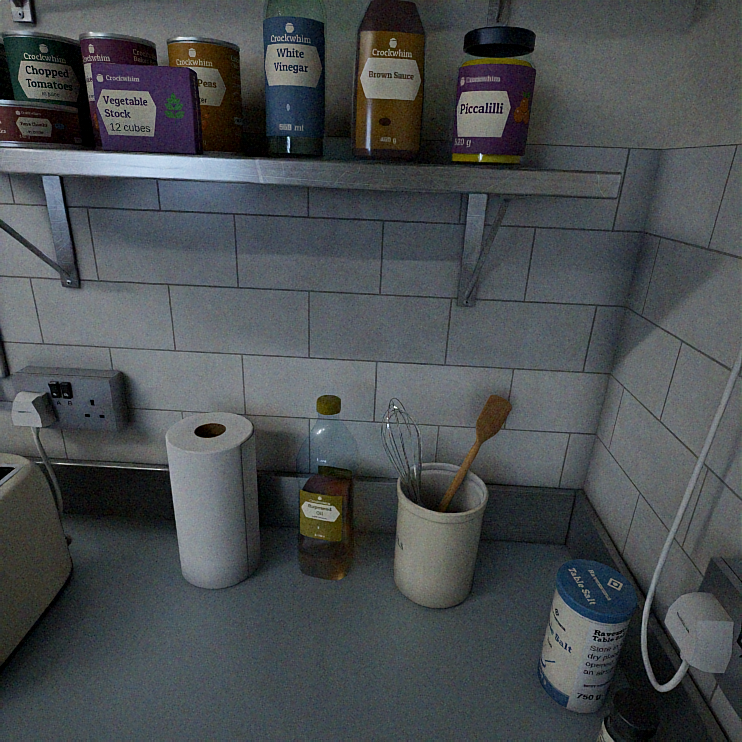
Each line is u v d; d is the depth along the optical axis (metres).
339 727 0.553
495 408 0.723
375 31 0.508
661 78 0.603
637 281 0.673
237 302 0.726
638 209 0.656
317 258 0.698
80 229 0.699
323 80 0.537
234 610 0.691
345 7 0.591
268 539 0.823
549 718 0.571
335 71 0.616
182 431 0.686
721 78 0.520
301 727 0.551
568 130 0.627
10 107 0.447
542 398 0.759
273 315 0.731
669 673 0.530
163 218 0.688
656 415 0.609
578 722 0.568
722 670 0.416
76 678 0.593
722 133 0.514
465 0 0.584
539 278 0.694
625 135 0.626
